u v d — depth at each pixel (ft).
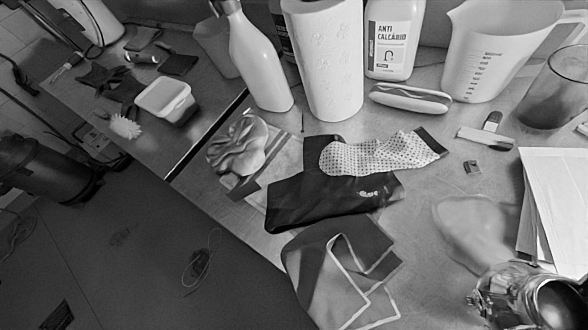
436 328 0.894
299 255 1.100
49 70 6.163
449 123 1.332
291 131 1.623
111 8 4.475
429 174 1.210
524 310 0.644
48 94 6.314
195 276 4.328
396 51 1.397
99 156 5.802
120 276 4.756
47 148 5.400
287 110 1.730
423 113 1.413
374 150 1.305
